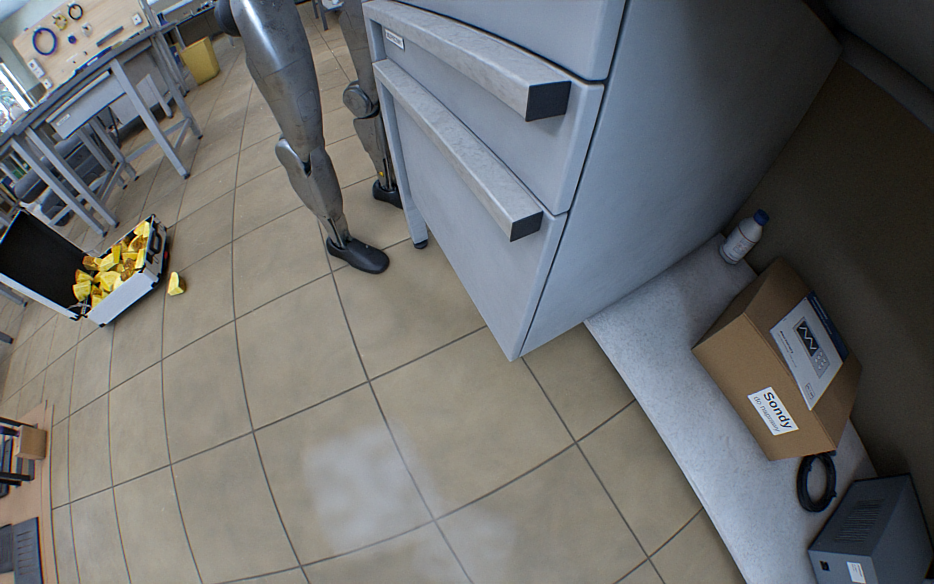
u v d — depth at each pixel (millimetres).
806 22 138
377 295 777
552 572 455
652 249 416
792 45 161
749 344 382
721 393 466
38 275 410
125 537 351
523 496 544
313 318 740
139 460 481
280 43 316
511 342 440
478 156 256
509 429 618
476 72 165
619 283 462
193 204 993
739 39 136
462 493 548
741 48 145
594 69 123
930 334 217
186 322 716
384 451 587
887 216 274
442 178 411
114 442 486
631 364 503
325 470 555
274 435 583
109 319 654
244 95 1580
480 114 239
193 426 564
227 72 2035
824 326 355
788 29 140
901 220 248
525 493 547
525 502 538
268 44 304
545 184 205
